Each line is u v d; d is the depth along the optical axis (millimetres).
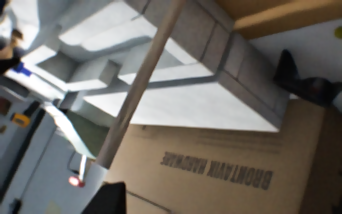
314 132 401
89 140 930
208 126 504
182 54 308
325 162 402
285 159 416
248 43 371
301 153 402
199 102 417
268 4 297
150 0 277
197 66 319
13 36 668
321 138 396
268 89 386
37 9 527
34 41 573
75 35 372
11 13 592
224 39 331
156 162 635
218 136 537
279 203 390
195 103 427
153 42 156
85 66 598
